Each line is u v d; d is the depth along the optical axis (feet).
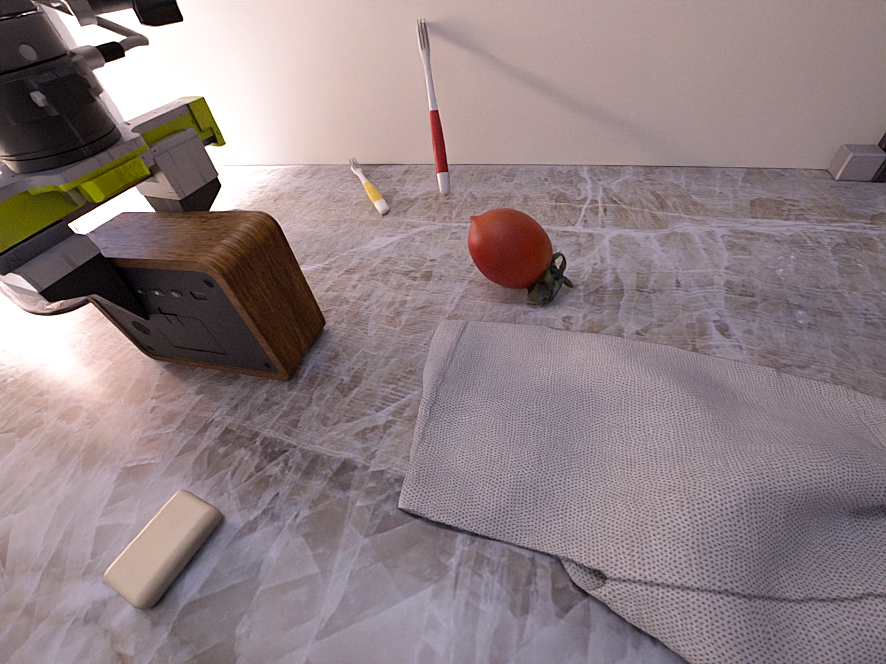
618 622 0.499
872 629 0.411
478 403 0.760
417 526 0.623
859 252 0.946
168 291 0.756
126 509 0.714
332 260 1.262
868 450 0.536
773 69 1.133
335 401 0.834
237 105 1.882
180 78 1.881
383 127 1.707
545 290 1.004
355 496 0.674
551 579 0.545
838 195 1.140
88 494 0.748
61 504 0.740
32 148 0.572
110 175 0.642
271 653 0.525
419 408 0.761
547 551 0.558
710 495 0.498
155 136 0.760
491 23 1.299
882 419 0.625
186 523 0.633
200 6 1.590
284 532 0.645
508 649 0.495
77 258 0.655
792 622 0.425
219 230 0.733
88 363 1.051
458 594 0.547
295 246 1.368
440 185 1.476
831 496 0.494
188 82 1.882
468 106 1.520
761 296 0.883
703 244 1.054
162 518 0.645
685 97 1.259
